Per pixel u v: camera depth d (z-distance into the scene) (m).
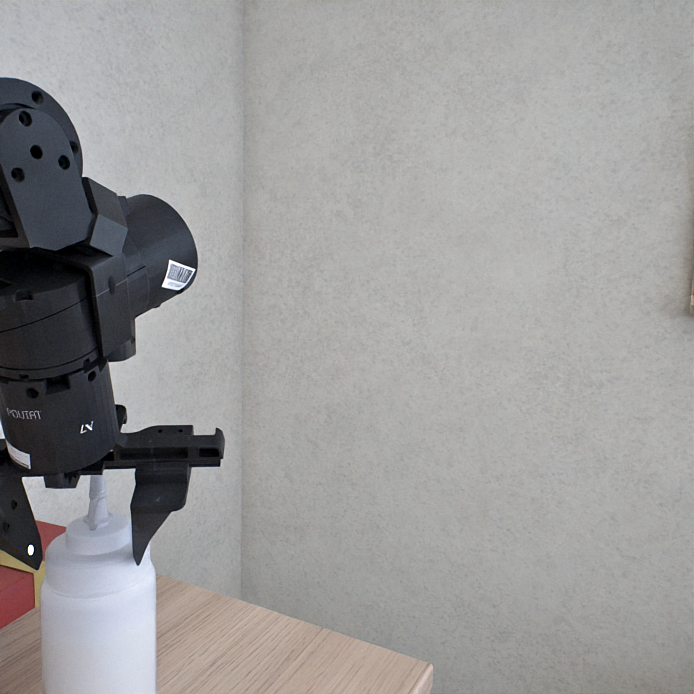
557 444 1.094
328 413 1.287
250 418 1.374
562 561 1.114
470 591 1.196
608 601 1.088
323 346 1.273
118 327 0.341
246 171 1.305
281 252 1.291
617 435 1.050
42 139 0.284
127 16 1.015
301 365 1.301
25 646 0.613
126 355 0.420
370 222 1.197
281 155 1.264
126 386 1.083
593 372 1.054
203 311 1.239
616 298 1.026
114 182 1.021
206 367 1.263
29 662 0.591
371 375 1.234
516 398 1.115
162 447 0.377
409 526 1.236
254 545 1.409
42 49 0.892
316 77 1.211
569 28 1.011
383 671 0.589
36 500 0.950
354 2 1.161
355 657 0.607
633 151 0.991
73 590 0.412
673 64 0.955
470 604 1.199
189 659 0.598
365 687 0.568
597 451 1.066
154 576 0.449
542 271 1.071
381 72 1.154
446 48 1.098
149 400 1.133
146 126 1.069
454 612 1.216
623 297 1.021
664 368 1.007
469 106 1.092
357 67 1.173
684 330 0.989
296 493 1.344
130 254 0.341
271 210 1.289
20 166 0.277
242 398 1.377
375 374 1.230
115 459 0.378
